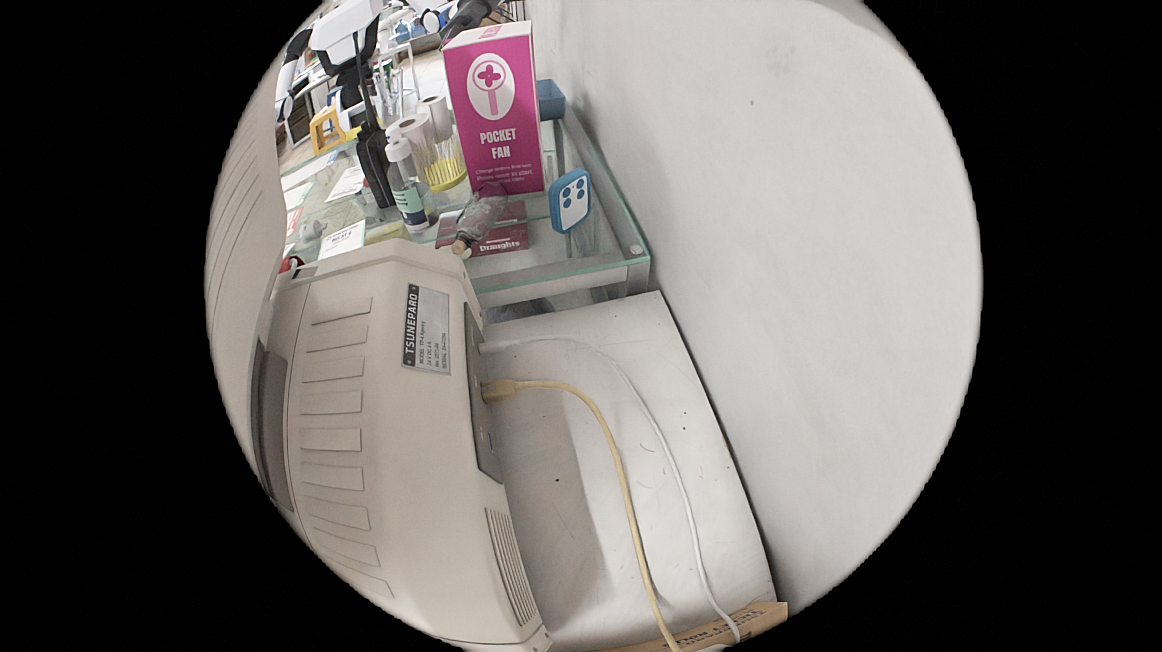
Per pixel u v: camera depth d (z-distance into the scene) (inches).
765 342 9.13
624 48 14.27
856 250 5.37
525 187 17.74
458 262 11.35
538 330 14.61
